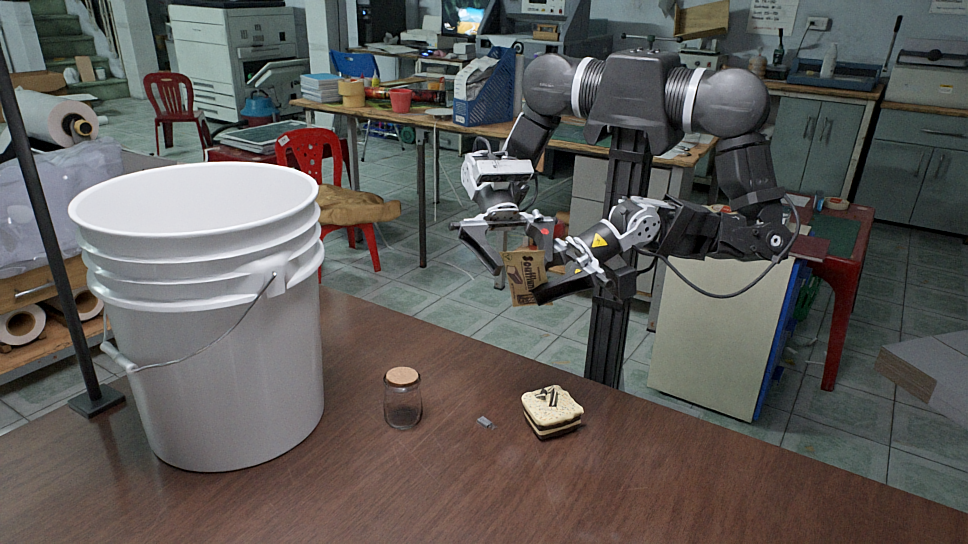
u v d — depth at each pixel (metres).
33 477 0.865
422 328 1.257
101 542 0.771
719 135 0.974
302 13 6.569
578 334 2.641
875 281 3.198
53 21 6.817
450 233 3.629
